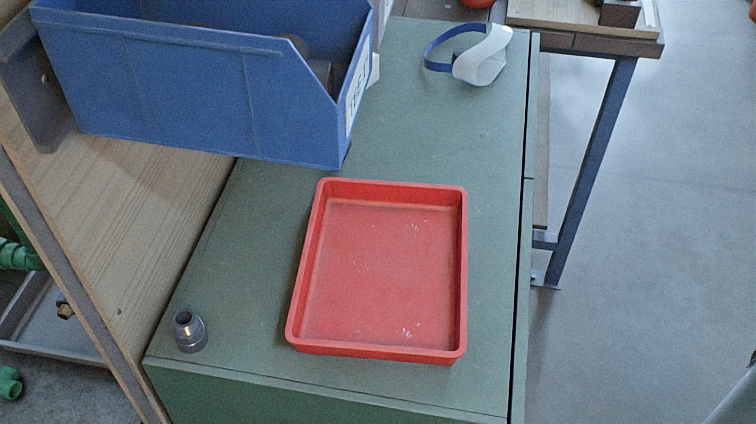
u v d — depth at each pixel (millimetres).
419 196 922
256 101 512
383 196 929
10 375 954
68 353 958
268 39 466
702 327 1875
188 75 505
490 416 729
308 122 518
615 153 2359
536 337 1851
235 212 930
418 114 1075
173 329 762
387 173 984
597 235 2102
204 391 797
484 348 786
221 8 627
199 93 517
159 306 824
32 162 543
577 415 1697
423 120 1065
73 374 980
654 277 1992
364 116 1071
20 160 529
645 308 1917
